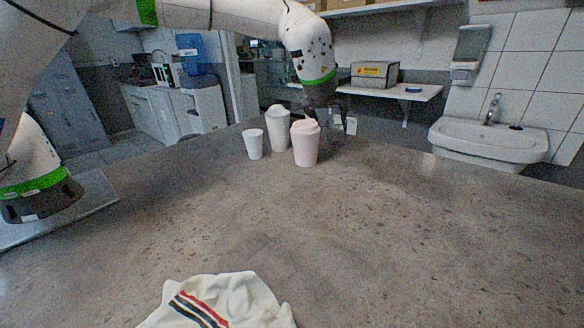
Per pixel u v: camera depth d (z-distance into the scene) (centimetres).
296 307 33.9
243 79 268.1
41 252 46.2
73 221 53.7
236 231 48.3
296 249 43.3
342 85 132.8
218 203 57.1
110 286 38.7
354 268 39.1
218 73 250.8
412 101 130.2
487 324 30.6
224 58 232.0
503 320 30.9
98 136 322.8
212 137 97.6
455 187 57.4
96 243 47.5
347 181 62.5
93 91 334.7
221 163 76.0
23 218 52.4
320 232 46.7
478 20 99.2
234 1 52.4
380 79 115.5
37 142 51.7
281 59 425.3
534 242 41.7
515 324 30.4
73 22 33.7
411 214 49.8
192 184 65.5
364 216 50.1
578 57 85.3
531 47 92.0
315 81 58.0
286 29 53.5
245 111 262.6
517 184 57.1
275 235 46.7
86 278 40.3
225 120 269.2
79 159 302.8
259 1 54.2
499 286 35.0
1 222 53.7
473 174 62.0
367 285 36.3
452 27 106.3
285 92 396.6
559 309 31.7
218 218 52.2
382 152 76.5
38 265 43.4
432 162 68.9
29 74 33.8
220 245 45.2
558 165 100.6
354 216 50.3
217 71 250.6
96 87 335.9
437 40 111.9
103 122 354.0
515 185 56.8
